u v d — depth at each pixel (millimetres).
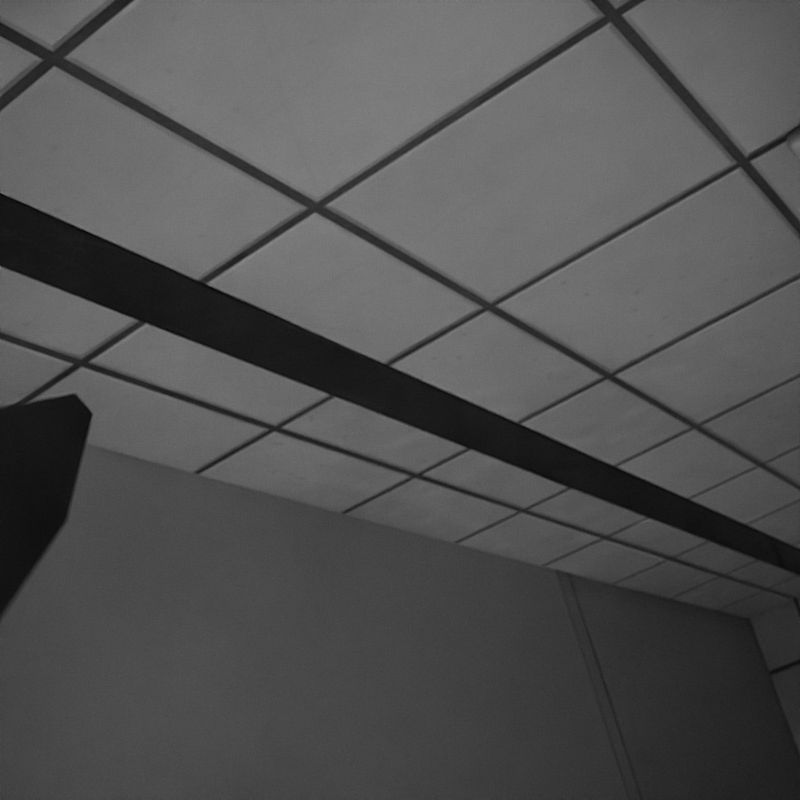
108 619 457
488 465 620
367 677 578
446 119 368
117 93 323
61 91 317
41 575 439
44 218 359
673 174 425
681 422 635
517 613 736
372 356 488
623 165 413
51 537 52
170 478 527
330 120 355
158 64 318
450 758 603
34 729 403
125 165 350
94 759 418
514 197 414
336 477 585
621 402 592
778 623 1104
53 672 422
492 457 608
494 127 377
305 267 420
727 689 983
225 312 430
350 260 423
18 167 339
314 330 459
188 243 391
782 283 522
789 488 789
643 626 894
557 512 711
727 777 896
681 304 516
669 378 581
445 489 634
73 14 295
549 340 514
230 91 334
